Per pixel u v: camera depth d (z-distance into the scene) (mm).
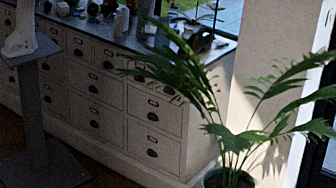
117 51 2410
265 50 2409
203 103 2117
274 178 2743
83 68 2565
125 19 2454
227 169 2651
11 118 2935
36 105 2330
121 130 2655
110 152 2740
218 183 2564
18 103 2942
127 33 2480
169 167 2631
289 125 2552
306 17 2257
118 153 2735
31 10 2042
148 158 2666
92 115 2702
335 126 3872
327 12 2330
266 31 2361
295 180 3005
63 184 2543
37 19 2555
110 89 2549
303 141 2835
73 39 2501
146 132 2581
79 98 2686
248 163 2763
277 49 2383
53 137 2898
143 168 2690
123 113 2587
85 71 2568
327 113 2809
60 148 2807
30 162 2520
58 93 2750
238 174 2484
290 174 2821
